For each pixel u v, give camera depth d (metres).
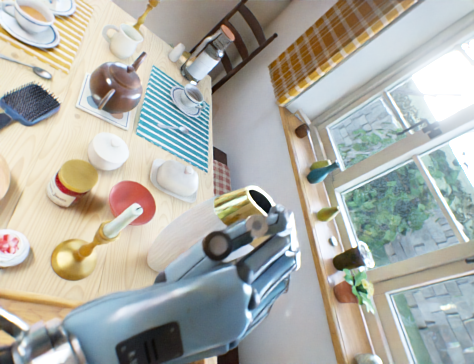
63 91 0.781
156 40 1.237
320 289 1.011
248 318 0.219
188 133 1.084
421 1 1.190
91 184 0.603
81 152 0.733
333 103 1.588
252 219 0.228
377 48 1.341
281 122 1.555
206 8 1.970
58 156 0.685
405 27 1.269
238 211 0.508
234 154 1.770
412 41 1.323
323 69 1.302
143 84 1.036
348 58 1.375
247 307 0.216
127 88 0.784
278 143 1.507
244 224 0.228
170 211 0.848
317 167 1.367
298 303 1.079
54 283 0.559
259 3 1.964
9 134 0.629
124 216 0.464
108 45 1.000
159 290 0.194
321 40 1.379
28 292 0.496
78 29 0.929
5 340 0.467
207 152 1.112
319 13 1.679
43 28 0.769
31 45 0.774
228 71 1.978
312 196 1.275
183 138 1.048
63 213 0.632
